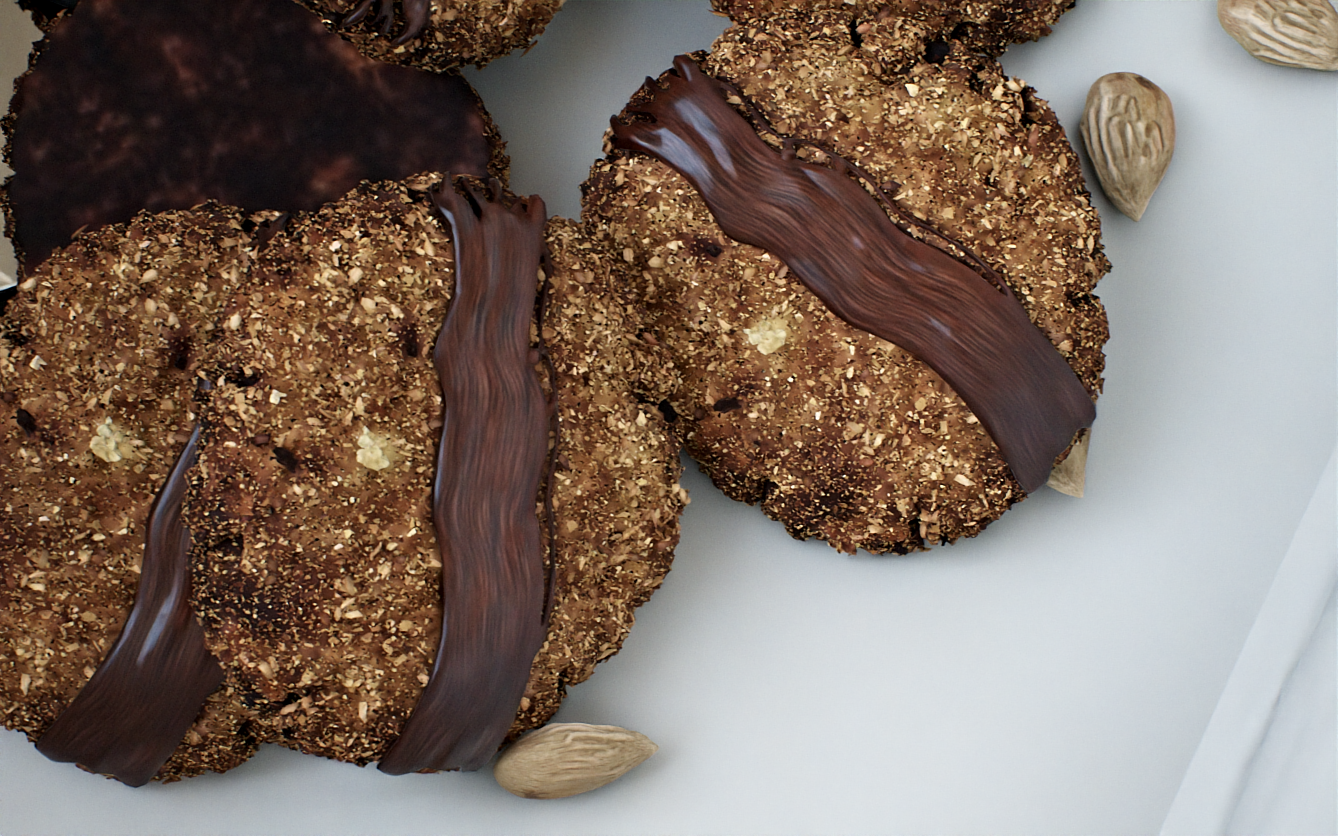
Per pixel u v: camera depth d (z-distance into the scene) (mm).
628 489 369
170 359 361
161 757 364
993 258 377
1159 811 382
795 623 386
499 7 387
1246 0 410
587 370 365
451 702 355
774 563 389
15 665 362
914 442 378
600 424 366
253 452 345
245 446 346
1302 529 394
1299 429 399
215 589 346
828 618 387
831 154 378
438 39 379
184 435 362
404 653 353
